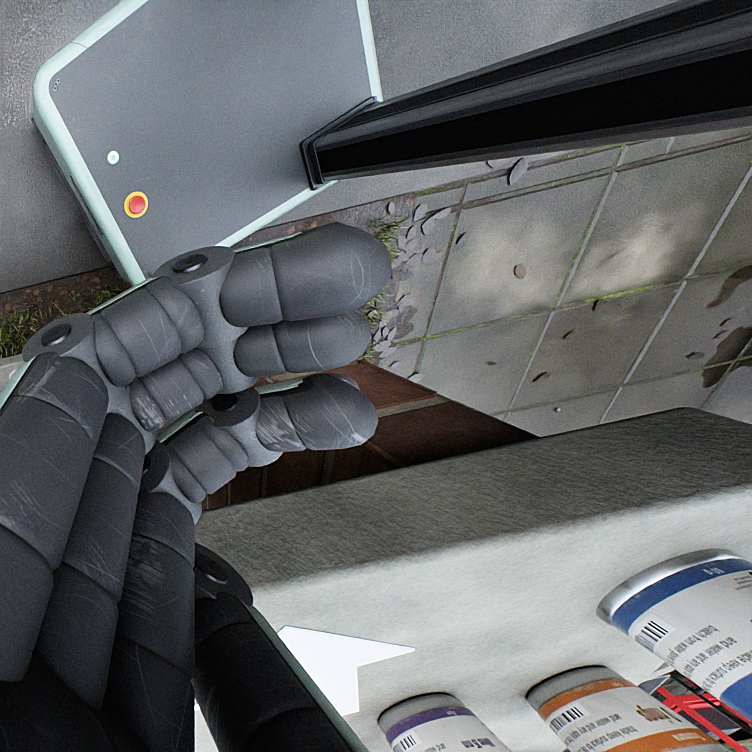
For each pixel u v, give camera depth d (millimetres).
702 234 951
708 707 2203
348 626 153
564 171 852
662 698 2527
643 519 133
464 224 893
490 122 338
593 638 175
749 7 219
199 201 576
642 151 845
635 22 285
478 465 165
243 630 51
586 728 176
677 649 140
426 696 189
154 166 549
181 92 509
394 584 141
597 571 147
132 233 591
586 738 175
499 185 856
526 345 1072
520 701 206
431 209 871
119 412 59
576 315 1039
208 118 526
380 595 144
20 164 766
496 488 153
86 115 513
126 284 836
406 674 179
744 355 1152
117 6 467
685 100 241
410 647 166
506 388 1142
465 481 159
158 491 61
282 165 561
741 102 224
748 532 142
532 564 141
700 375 1179
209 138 537
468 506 149
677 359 1139
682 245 961
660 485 139
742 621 129
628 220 919
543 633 169
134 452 55
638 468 147
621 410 1225
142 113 517
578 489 145
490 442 213
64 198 802
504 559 138
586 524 134
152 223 587
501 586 147
